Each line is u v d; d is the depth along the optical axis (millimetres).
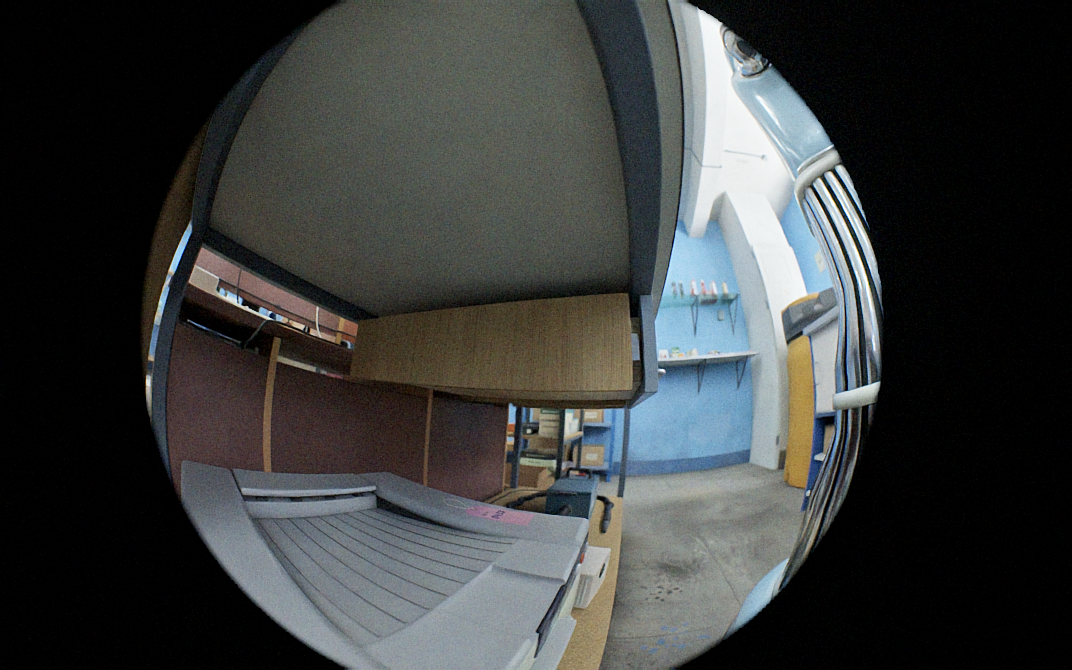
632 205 176
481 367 366
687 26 508
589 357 315
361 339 489
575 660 145
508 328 367
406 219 256
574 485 828
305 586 80
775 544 358
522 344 353
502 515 308
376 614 82
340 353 536
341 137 141
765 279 1628
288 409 399
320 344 485
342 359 549
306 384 452
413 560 180
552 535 247
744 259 1977
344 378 1056
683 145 133
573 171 187
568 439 1596
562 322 340
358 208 231
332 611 66
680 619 263
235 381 288
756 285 1790
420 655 53
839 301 153
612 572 417
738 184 1840
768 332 1612
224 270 310
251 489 153
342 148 152
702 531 757
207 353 231
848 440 88
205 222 149
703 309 2380
